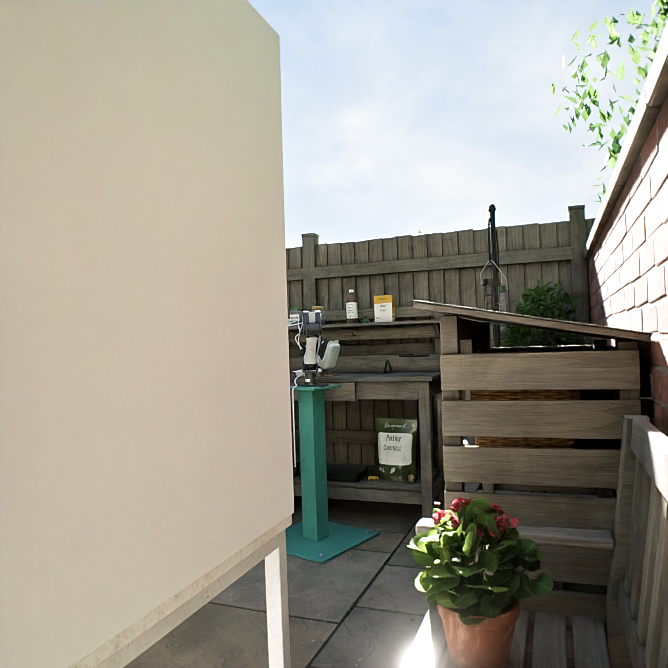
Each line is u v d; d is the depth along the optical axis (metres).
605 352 1.318
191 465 0.816
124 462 0.685
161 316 0.764
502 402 1.403
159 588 0.735
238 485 0.938
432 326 3.532
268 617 1.113
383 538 3.012
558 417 1.356
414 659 1.085
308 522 2.999
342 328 3.876
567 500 1.347
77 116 0.630
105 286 0.666
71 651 0.591
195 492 0.822
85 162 0.640
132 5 0.721
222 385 0.904
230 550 0.906
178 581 0.774
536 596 1.372
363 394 3.189
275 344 1.088
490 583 0.973
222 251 0.918
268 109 1.092
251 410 0.990
